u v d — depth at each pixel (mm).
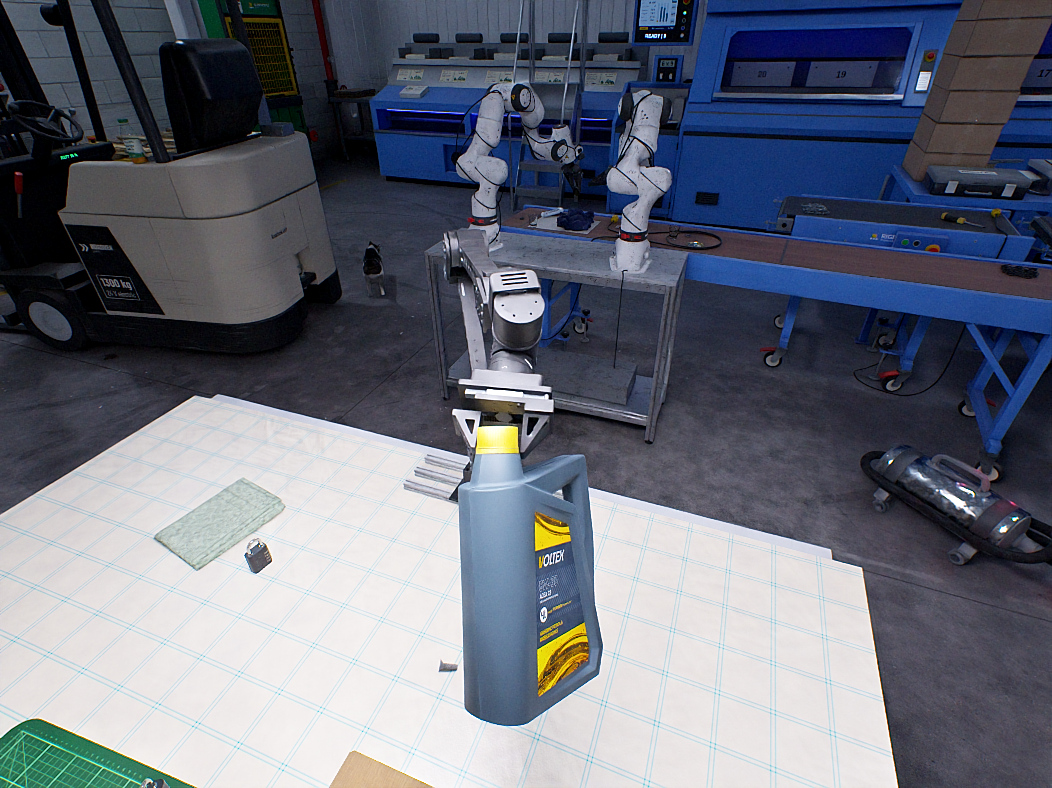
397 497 1235
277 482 1280
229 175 2728
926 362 3254
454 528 1156
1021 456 2546
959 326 3634
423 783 768
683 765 786
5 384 3129
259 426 1463
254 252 2949
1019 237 2468
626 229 2272
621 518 1176
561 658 590
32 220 3236
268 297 3095
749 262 2426
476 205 2448
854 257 2472
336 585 1041
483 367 1120
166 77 2691
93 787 772
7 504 2341
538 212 3139
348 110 8607
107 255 2958
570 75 6280
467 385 604
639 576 1052
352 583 1044
